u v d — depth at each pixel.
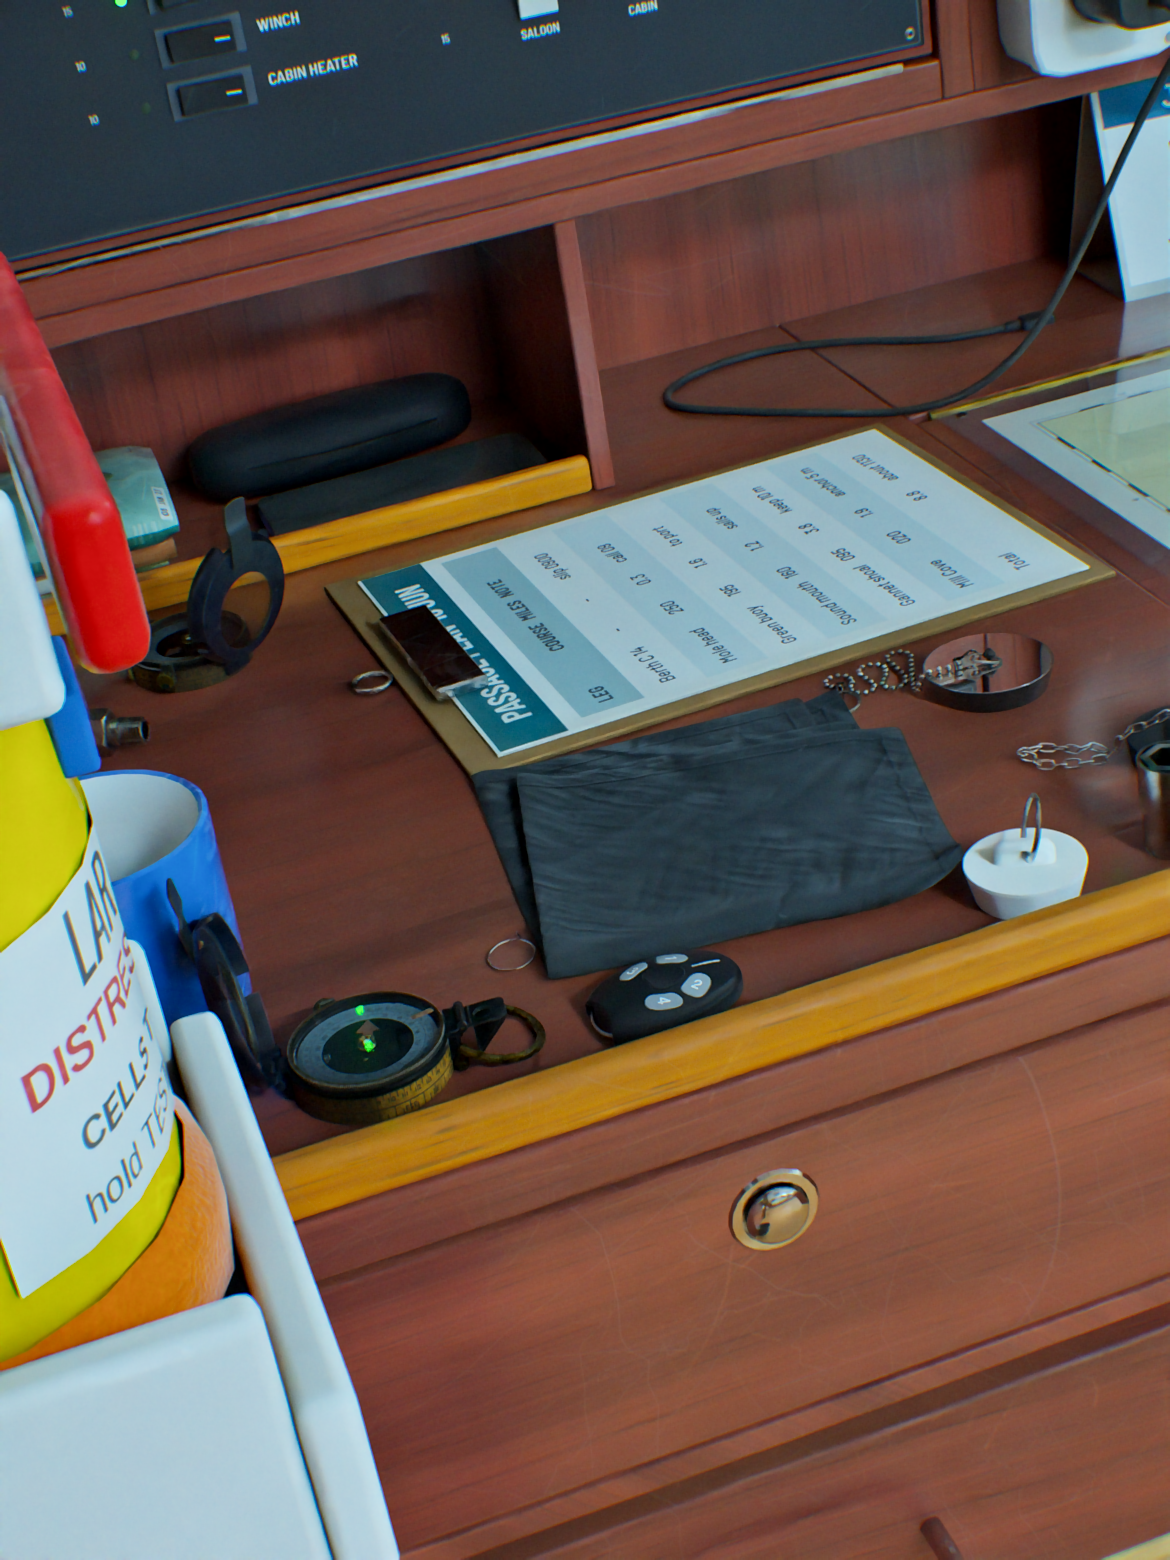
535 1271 0.814
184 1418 0.351
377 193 1.144
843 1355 0.878
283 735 1.073
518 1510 0.863
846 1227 0.850
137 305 1.135
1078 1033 0.848
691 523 1.194
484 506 1.241
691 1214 0.825
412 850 0.970
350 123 1.129
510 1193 0.797
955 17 1.201
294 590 1.207
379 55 1.119
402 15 1.115
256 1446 0.357
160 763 1.067
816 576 1.121
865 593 1.098
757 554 1.151
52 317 1.126
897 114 1.214
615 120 1.172
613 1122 0.798
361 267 1.161
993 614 1.069
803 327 1.426
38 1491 0.348
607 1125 0.798
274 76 1.109
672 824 0.948
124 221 1.116
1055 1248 0.888
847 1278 0.861
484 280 1.362
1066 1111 0.860
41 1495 0.349
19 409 0.320
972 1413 0.913
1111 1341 0.924
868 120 1.211
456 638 1.121
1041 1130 0.860
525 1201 0.800
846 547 1.143
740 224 1.400
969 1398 0.911
